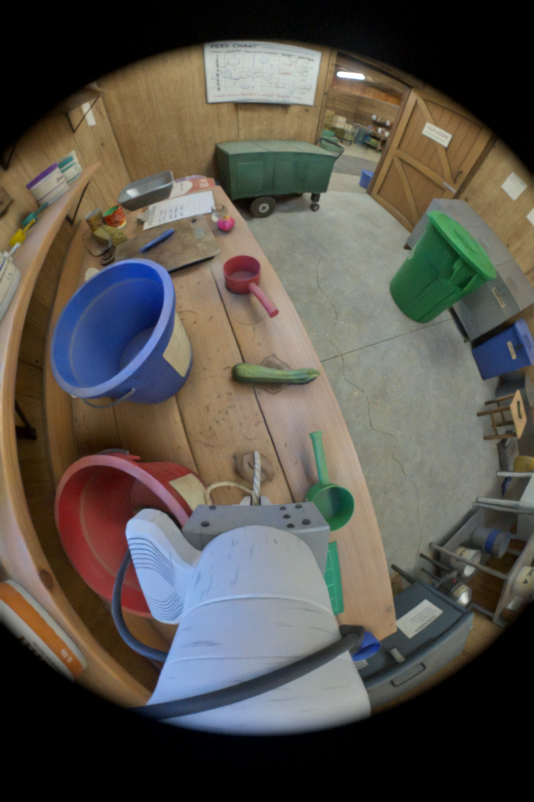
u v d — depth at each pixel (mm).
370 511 365
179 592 76
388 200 1928
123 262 267
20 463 207
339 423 412
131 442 390
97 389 215
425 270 1096
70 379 237
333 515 359
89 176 274
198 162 1335
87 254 542
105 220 509
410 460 1245
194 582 67
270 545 84
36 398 297
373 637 232
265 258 517
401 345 1470
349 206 2002
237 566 68
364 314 1525
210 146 1182
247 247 528
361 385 1375
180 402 415
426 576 964
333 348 1437
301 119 976
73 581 184
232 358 441
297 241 1720
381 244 1804
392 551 1066
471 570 665
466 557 732
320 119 957
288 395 424
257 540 88
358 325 1495
